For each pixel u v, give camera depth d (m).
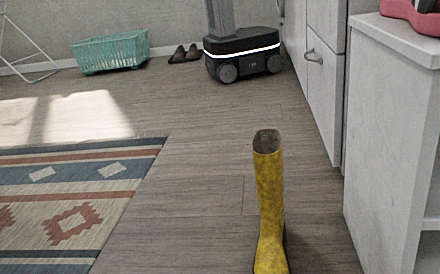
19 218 0.929
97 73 2.667
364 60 0.510
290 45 1.736
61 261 0.748
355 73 0.566
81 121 1.634
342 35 0.611
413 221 0.382
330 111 0.728
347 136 0.659
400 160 0.394
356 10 0.571
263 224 0.649
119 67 2.576
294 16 1.406
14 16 2.970
